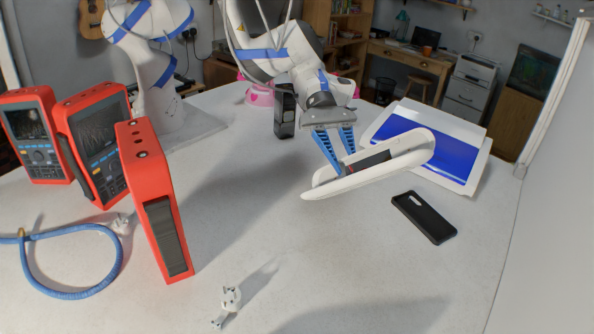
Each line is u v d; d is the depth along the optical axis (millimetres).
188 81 1726
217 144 877
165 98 835
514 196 760
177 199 682
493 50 2676
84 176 567
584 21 545
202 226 622
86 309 441
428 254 590
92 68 1500
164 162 362
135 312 453
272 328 456
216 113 1037
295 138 926
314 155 858
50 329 398
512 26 2424
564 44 2129
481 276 543
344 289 521
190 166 785
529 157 815
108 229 558
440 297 507
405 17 2912
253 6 2143
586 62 497
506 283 480
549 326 238
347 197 722
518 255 498
